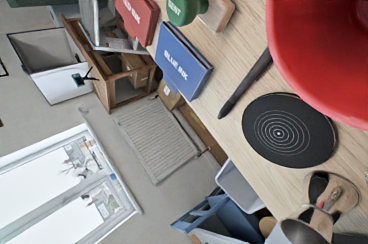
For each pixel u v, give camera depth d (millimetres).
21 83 1586
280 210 254
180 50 238
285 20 78
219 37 202
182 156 1722
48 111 1557
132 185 1520
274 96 177
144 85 1777
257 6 157
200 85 246
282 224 162
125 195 1609
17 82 1578
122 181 1480
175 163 1668
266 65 169
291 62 80
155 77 2113
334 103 74
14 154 1365
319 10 91
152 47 322
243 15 170
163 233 1438
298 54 83
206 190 1726
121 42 1113
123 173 1539
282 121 182
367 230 172
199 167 1811
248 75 185
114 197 1583
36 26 1903
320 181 171
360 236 172
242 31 178
